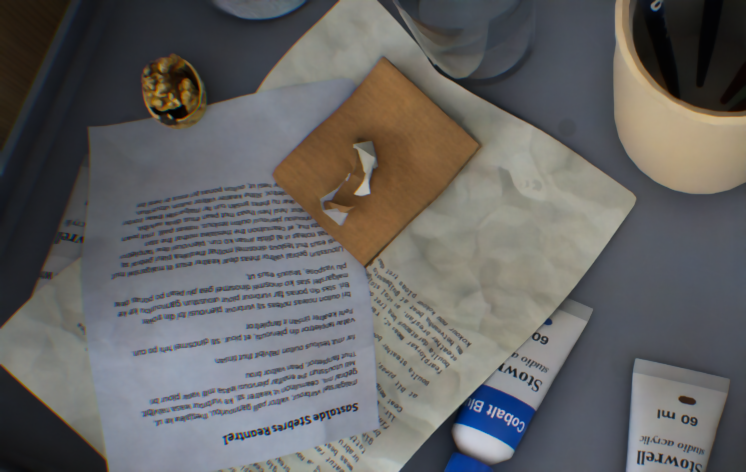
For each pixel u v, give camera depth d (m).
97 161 0.585
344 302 0.563
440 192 0.581
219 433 0.541
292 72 0.596
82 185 0.580
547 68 0.596
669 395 0.553
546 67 0.596
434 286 0.562
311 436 0.530
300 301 0.560
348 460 0.525
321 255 0.571
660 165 0.541
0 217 0.579
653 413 0.547
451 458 0.535
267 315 0.554
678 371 0.562
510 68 0.580
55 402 0.540
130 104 0.596
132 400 0.539
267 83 0.596
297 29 0.602
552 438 0.561
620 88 0.506
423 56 0.594
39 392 0.540
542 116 0.591
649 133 0.507
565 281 0.568
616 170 0.585
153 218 0.564
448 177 0.579
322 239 0.574
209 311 0.544
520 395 0.540
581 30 0.599
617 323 0.571
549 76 0.595
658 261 0.576
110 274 0.546
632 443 0.544
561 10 0.602
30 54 0.692
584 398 0.564
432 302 0.557
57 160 0.591
